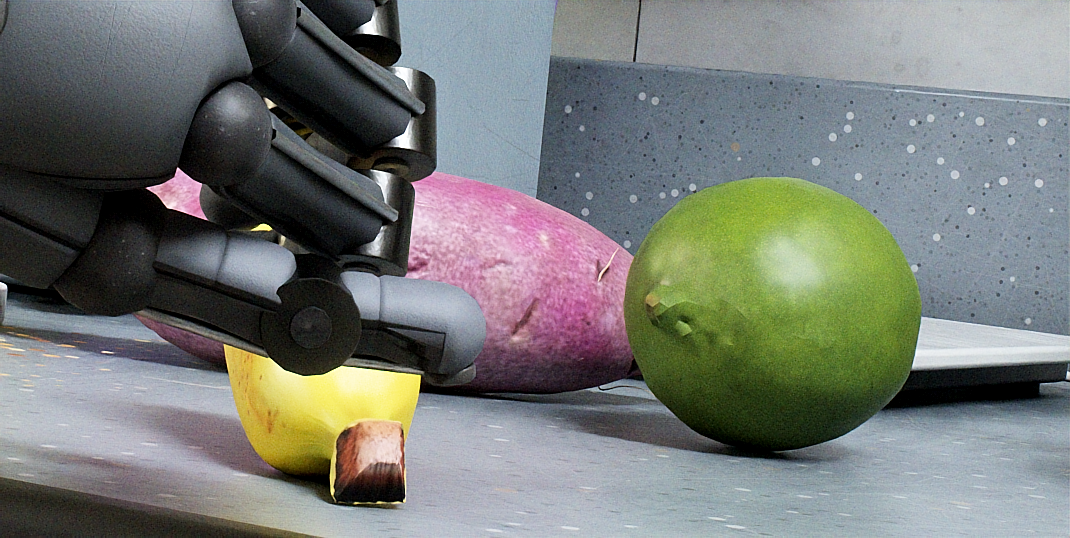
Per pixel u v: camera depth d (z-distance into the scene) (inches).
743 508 18.99
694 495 19.45
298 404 17.75
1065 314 36.75
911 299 22.65
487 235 24.94
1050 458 25.15
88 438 19.13
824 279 22.03
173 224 14.24
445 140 35.12
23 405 20.78
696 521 18.02
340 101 14.84
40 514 16.00
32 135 13.60
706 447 22.92
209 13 13.87
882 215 38.10
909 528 18.82
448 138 35.20
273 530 15.59
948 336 31.77
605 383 25.79
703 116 39.52
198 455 18.81
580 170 40.38
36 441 18.66
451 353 14.32
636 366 25.70
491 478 19.22
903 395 31.06
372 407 17.60
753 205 22.60
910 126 38.02
